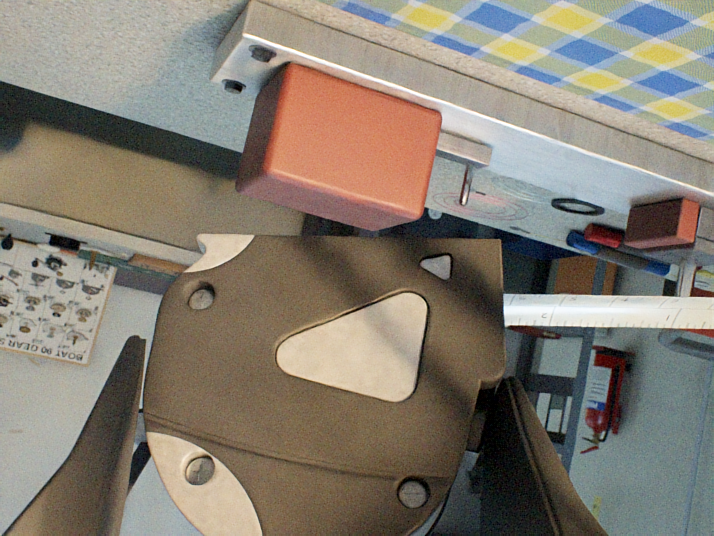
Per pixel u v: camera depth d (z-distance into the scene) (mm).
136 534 2520
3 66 734
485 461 169
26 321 2395
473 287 165
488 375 157
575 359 4753
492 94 539
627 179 596
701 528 3630
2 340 2398
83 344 2454
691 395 3875
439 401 156
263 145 512
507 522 156
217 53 569
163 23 558
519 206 825
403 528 146
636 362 4276
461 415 154
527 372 2956
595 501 4195
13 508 2413
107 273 2399
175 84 680
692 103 501
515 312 186
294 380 157
